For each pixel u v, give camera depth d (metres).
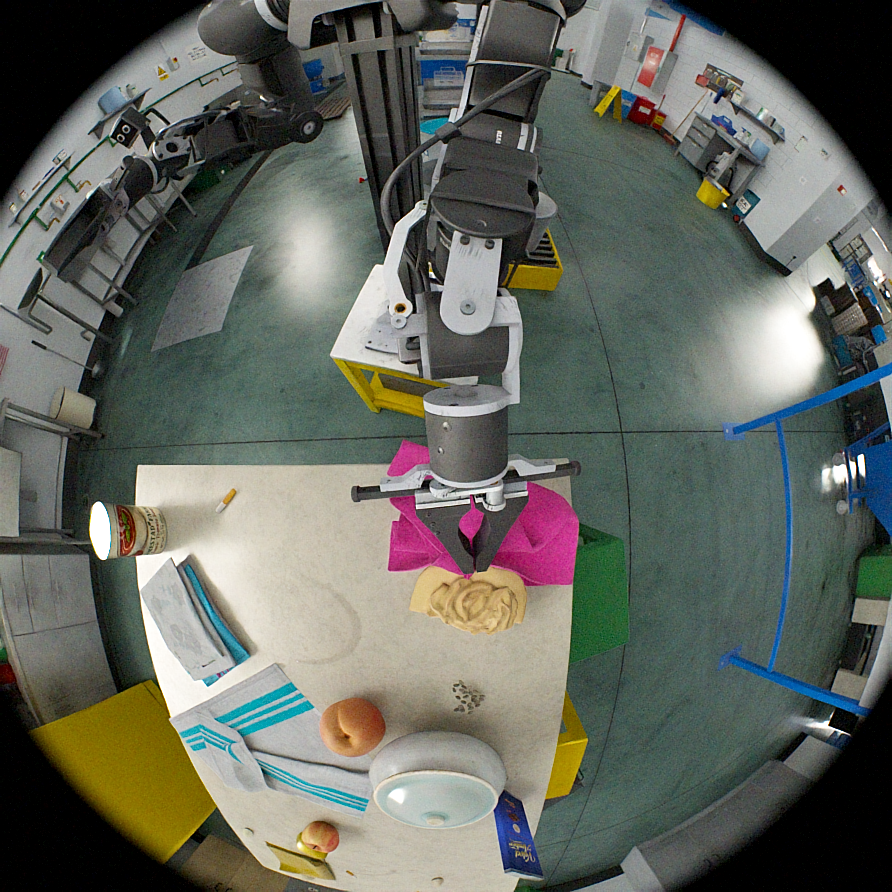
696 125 1.245
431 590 0.282
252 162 1.730
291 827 0.194
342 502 0.334
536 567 0.310
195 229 1.504
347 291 1.264
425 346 0.162
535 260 1.137
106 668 0.704
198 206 1.604
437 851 0.192
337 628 0.303
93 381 1.241
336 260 1.313
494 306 0.141
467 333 0.142
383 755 0.211
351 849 0.185
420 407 0.985
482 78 0.117
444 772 0.179
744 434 1.105
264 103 0.171
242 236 1.415
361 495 0.215
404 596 0.312
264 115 0.174
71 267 0.665
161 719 0.654
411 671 0.292
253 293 1.289
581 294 1.257
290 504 0.333
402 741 0.226
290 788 0.229
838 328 1.323
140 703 0.627
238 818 0.181
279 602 0.308
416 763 0.195
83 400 1.043
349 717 0.226
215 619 0.282
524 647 0.296
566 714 0.615
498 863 0.172
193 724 0.247
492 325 0.147
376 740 0.220
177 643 0.271
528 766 0.251
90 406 1.110
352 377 0.796
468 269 0.141
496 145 0.145
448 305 0.141
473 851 0.191
